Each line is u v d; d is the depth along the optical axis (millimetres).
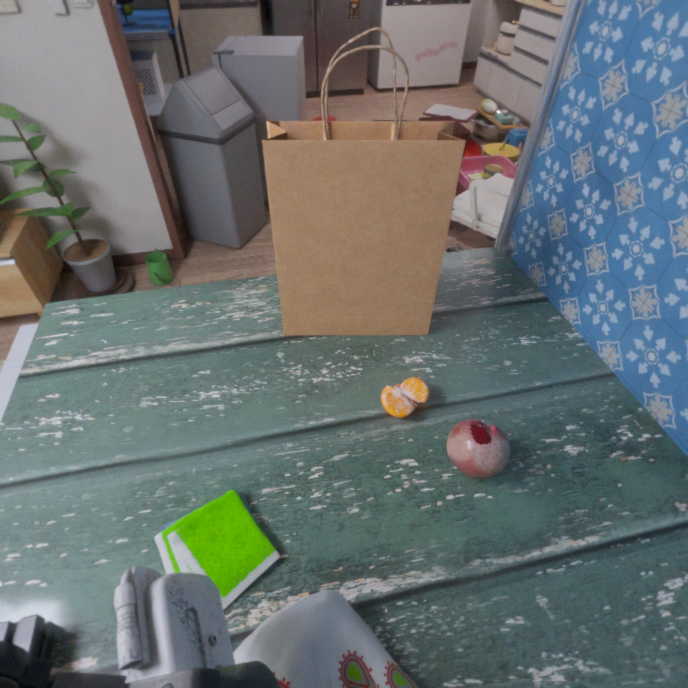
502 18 4298
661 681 401
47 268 2069
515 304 782
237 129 2181
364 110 4270
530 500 523
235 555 460
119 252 2348
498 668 408
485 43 4421
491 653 416
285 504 519
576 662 411
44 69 1740
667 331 568
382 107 4337
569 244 720
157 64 3716
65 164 1994
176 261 2444
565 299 750
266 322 745
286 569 468
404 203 564
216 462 557
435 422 602
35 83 1764
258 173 2487
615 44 579
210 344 707
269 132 561
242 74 2370
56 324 739
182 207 2453
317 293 663
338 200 560
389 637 425
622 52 570
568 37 644
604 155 624
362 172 536
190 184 2323
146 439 581
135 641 244
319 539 490
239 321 747
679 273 540
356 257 618
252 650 353
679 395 565
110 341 711
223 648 294
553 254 763
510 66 4031
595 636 426
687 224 520
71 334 722
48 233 2194
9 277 1834
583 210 679
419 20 4285
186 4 3873
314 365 676
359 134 568
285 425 598
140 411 613
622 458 564
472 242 2597
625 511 514
